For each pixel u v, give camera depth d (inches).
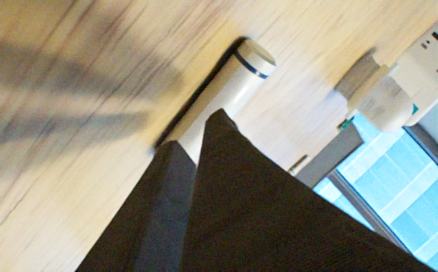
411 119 21.21
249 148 2.08
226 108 3.72
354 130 36.76
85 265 2.06
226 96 3.66
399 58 20.05
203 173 2.19
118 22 2.24
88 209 4.36
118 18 2.21
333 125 21.31
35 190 3.11
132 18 2.30
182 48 3.01
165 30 2.65
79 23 2.02
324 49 6.20
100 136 3.20
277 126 8.59
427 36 21.10
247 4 3.17
